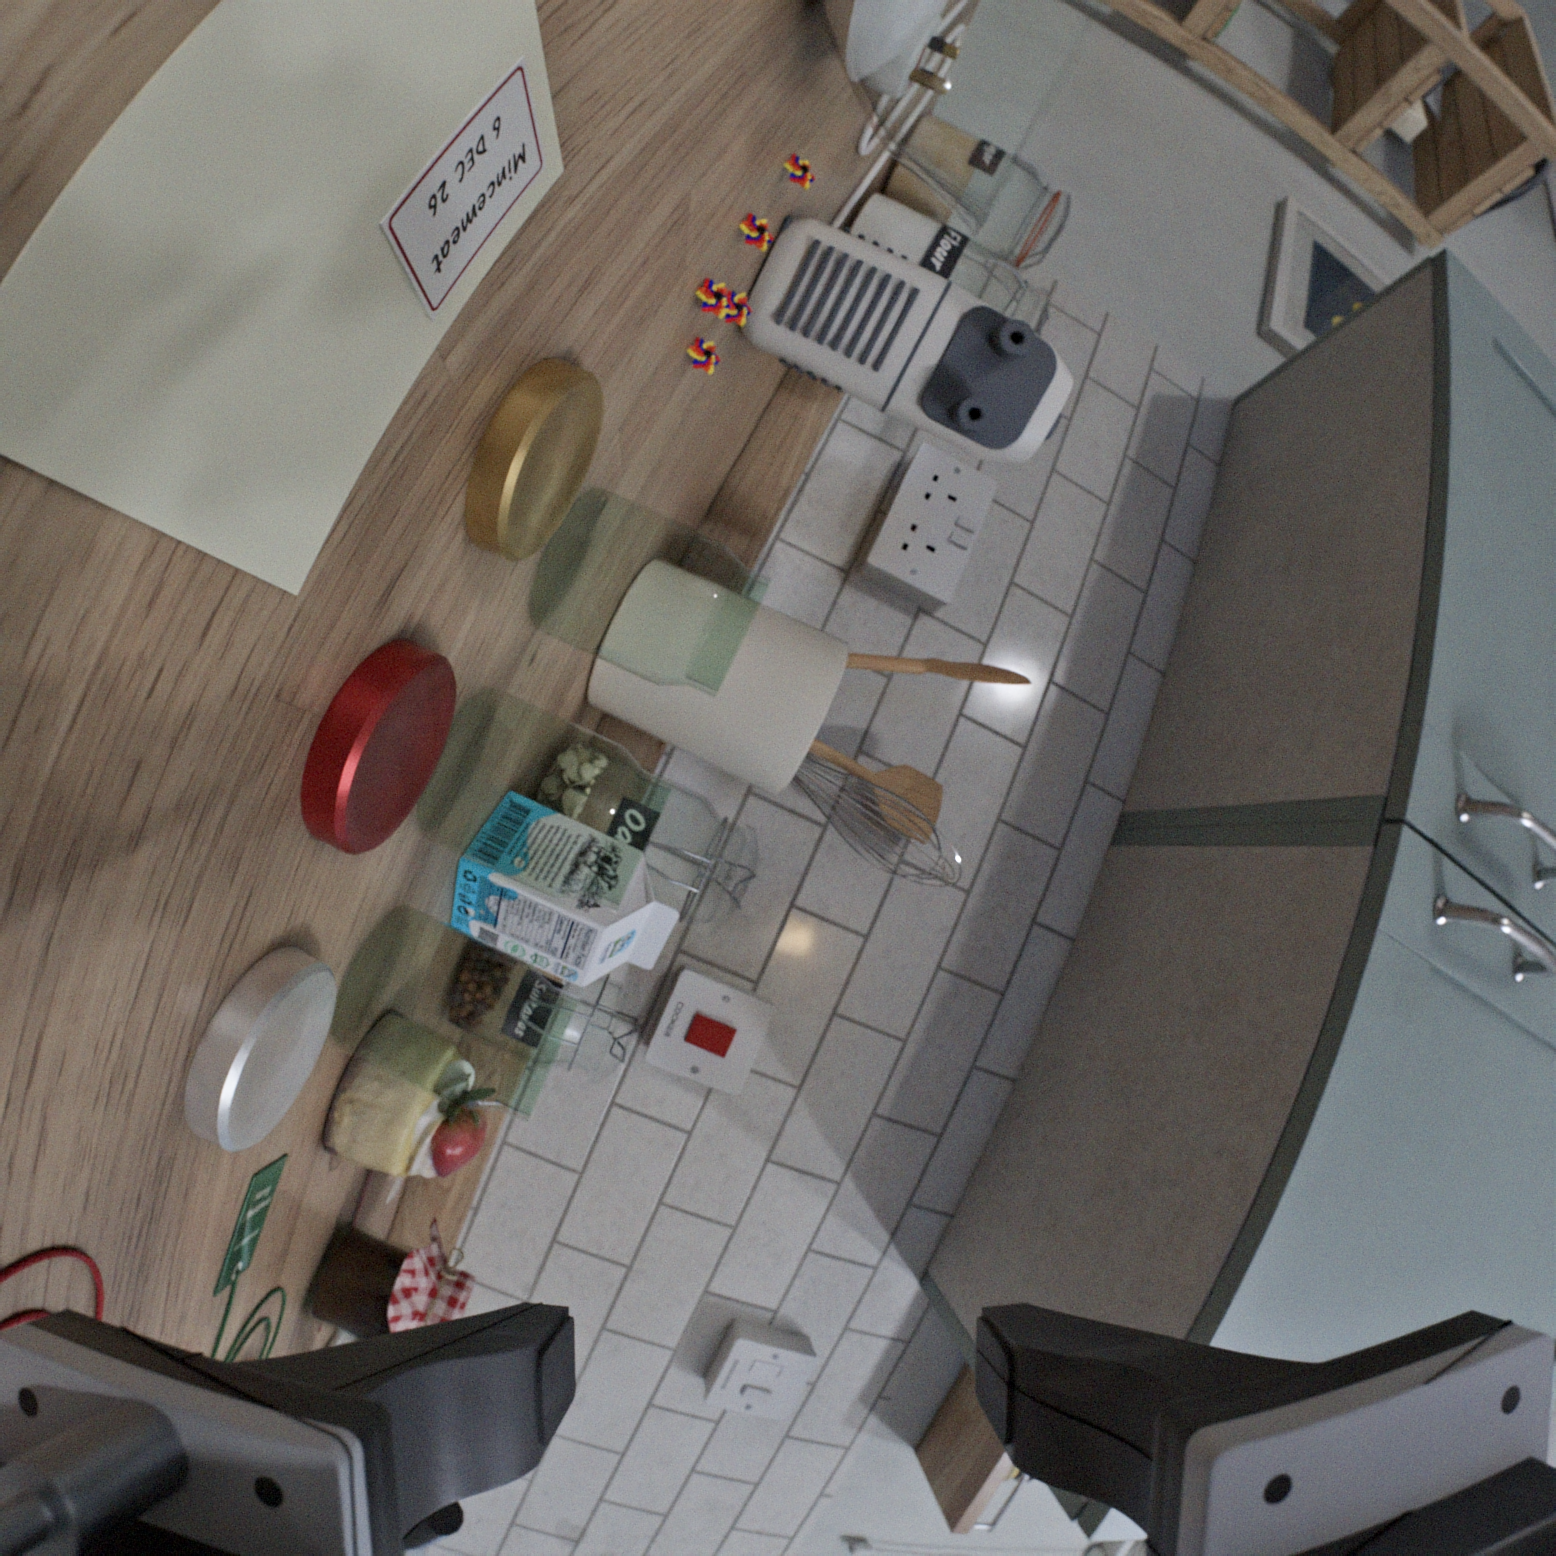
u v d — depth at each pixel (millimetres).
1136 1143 475
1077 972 651
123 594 82
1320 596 517
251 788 139
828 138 312
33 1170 92
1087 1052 581
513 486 179
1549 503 454
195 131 52
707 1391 561
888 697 660
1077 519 711
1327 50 950
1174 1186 421
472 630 233
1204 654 659
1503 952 392
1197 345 768
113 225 51
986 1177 626
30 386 52
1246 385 779
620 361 237
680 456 410
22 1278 90
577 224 153
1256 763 529
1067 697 695
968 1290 560
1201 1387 66
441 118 88
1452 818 383
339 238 86
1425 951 372
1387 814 387
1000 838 673
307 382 98
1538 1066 411
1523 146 627
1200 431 755
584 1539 552
